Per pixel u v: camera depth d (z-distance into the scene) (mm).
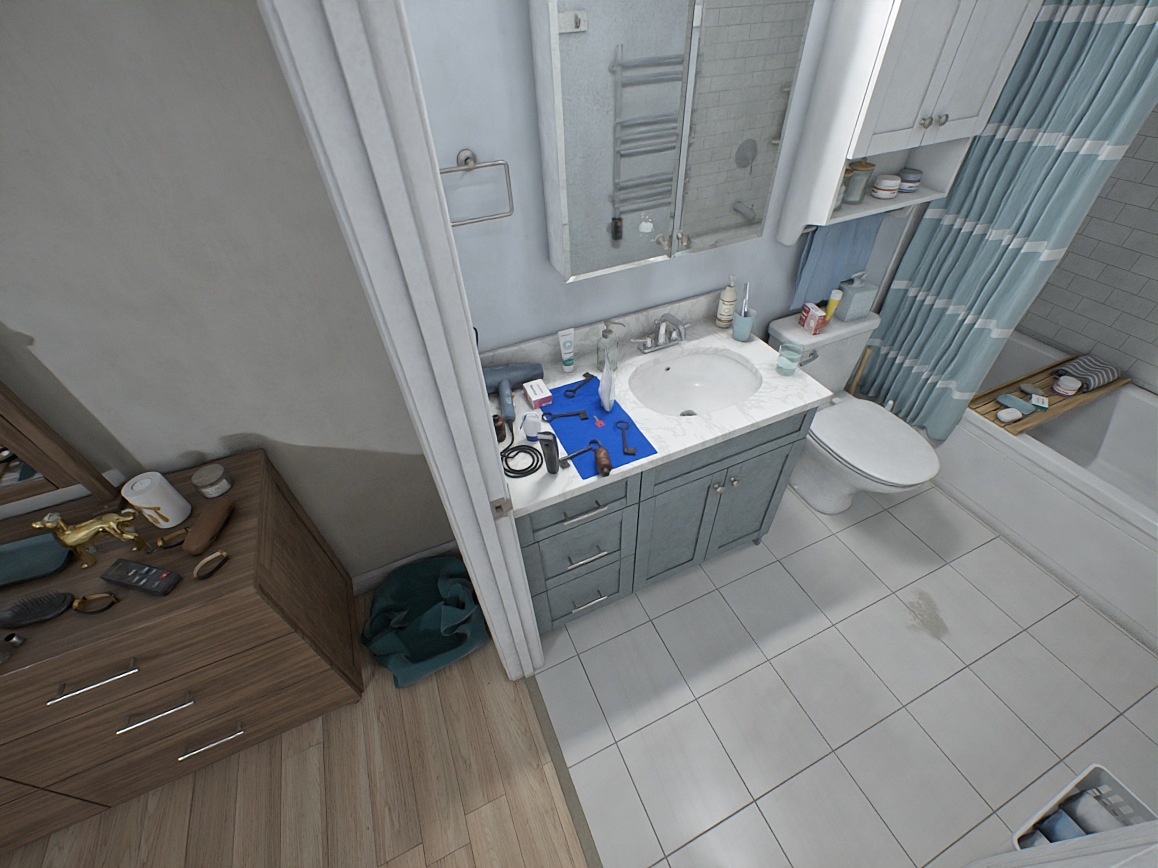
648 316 1676
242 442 1375
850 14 1258
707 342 1690
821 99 1403
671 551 1743
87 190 929
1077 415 2255
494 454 980
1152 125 1847
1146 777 1448
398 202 617
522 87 1119
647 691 1670
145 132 913
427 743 1578
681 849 1365
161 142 930
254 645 1194
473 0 989
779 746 1538
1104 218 2044
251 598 1092
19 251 943
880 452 1836
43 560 1123
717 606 1886
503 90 1107
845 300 1892
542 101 1113
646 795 1458
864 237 1796
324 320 1260
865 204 1603
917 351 2130
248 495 1253
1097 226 2071
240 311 1166
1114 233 2030
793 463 1693
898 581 1936
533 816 1431
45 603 1023
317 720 1639
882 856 1340
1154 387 2060
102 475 1219
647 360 1625
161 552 1133
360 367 1381
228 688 1255
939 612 1838
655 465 1310
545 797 1463
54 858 1398
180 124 926
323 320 1259
